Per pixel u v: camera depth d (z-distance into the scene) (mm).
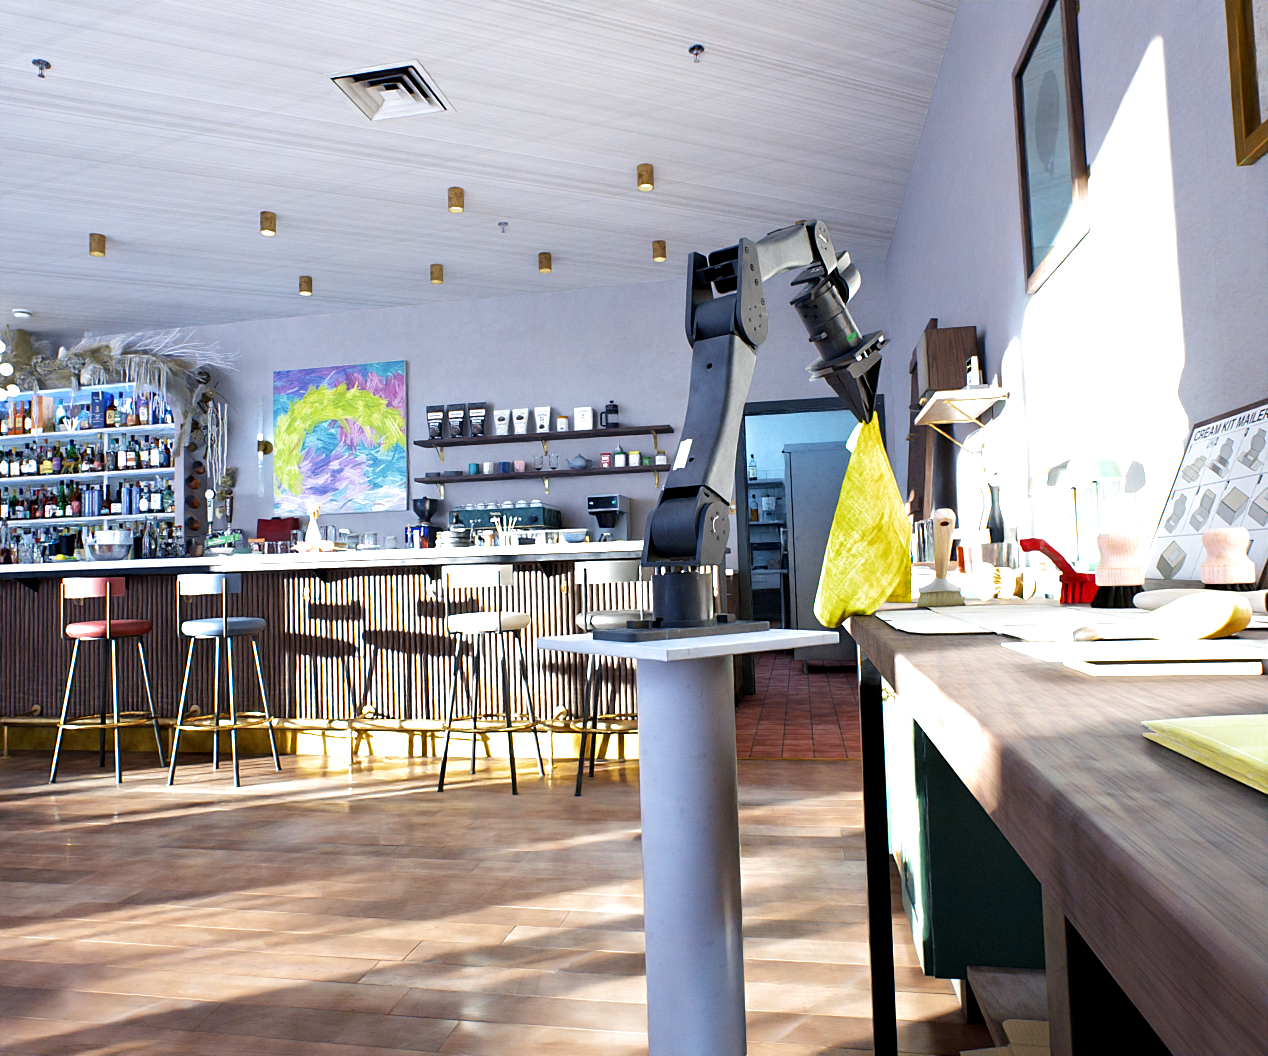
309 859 2969
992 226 3118
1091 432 2181
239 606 4902
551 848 3023
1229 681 480
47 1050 1784
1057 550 1300
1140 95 1792
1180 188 1631
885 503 1273
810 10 3535
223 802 3772
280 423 7364
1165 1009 183
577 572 3828
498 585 3847
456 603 4655
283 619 4851
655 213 5533
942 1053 1679
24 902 2631
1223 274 1485
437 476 6967
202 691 4931
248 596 4895
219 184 4911
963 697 455
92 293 6659
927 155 4425
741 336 1030
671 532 948
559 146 4616
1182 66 1602
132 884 2762
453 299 7130
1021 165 2613
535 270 6511
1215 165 1496
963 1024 1782
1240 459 1361
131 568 4802
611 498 6333
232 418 7506
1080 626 858
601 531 6593
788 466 7822
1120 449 1991
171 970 2139
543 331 6999
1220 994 158
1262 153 1337
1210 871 194
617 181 5058
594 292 6933
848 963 2075
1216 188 1496
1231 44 1380
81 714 5069
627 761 4382
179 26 3501
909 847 2054
